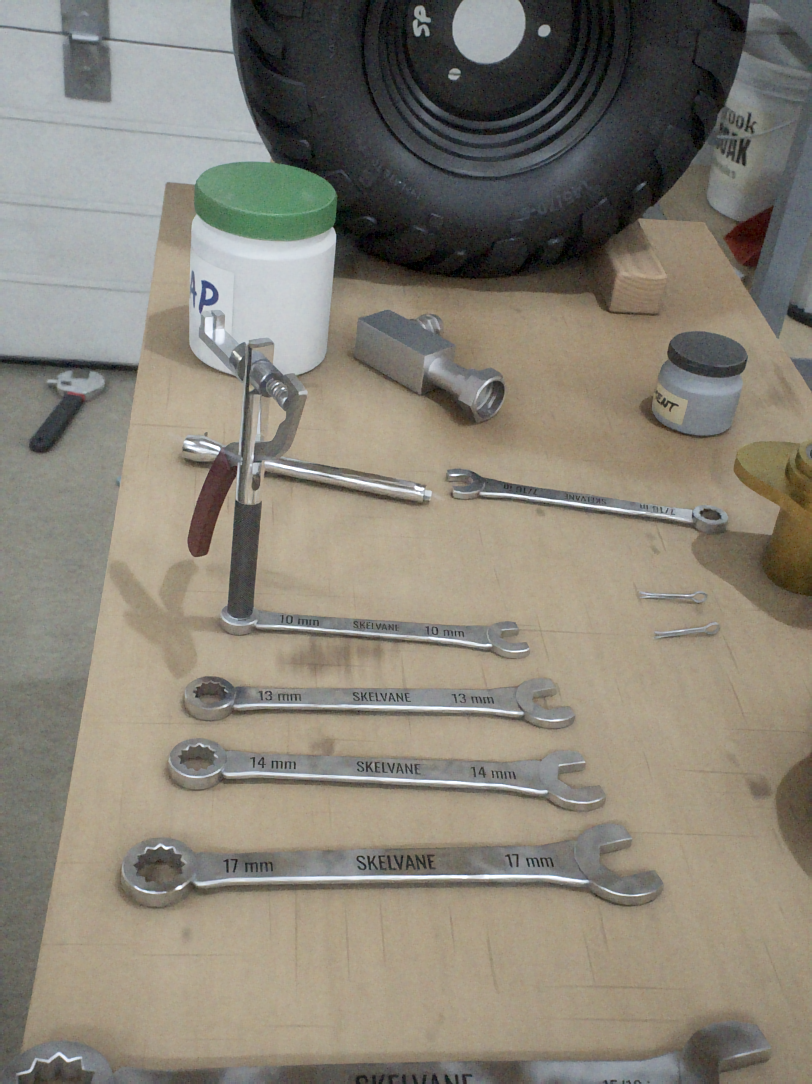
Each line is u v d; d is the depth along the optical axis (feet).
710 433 3.016
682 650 2.407
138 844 1.893
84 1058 1.630
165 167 7.387
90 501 6.953
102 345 7.901
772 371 3.313
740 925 1.931
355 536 2.580
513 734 2.187
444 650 2.337
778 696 2.336
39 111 7.197
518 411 3.032
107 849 1.918
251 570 2.258
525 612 2.446
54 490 6.998
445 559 2.551
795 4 5.161
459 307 3.424
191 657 2.255
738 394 3.003
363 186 3.328
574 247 3.477
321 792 2.042
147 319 3.195
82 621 6.196
